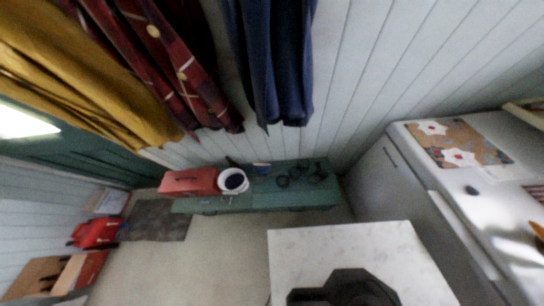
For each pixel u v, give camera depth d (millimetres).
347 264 433
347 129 732
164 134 533
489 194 421
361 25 353
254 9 218
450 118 594
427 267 405
